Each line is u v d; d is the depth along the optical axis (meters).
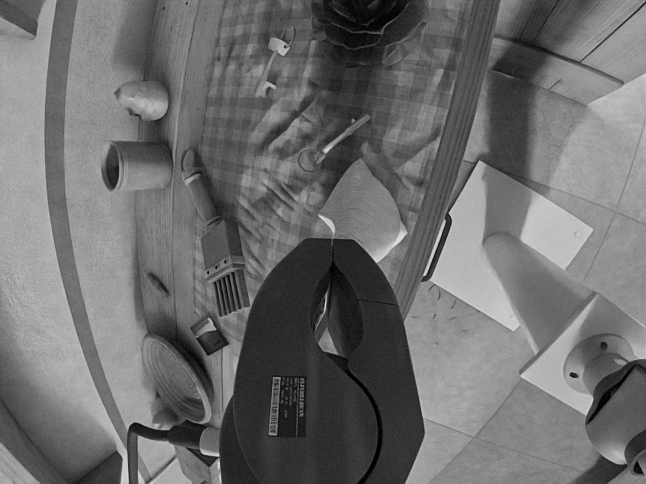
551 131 0.719
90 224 0.432
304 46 0.271
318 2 0.209
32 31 0.203
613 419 0.180
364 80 0.257
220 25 0.310
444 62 0.219
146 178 0.379
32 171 0.304
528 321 0.400
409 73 0.236
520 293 0.470
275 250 0.363
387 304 0.103
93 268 0.463
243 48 0.305
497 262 0.683
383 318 0.097
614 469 0.800
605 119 0.621
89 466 0.513
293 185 0.326
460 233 0.938
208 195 0.371
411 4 0.188
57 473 0.388
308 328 0.093
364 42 0.210
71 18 0.258
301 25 0.266
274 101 0.307
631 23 0.264
